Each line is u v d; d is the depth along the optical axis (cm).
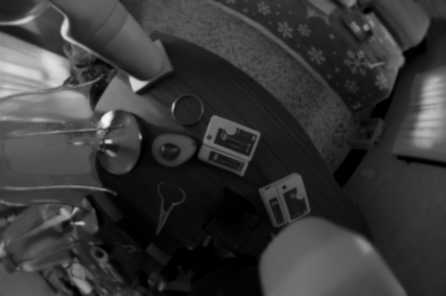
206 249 14.0
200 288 5.8
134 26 14.4
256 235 31.4
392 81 32.9
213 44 99.4
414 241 17.9
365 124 85.6
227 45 99.1
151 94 29.2
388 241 31.5
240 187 30.1
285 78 98.2
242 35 95.5
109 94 30.1
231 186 30.3
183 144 25.9
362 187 68.2
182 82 28.3
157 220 33.3
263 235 31.2
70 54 42.7
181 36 99.9
